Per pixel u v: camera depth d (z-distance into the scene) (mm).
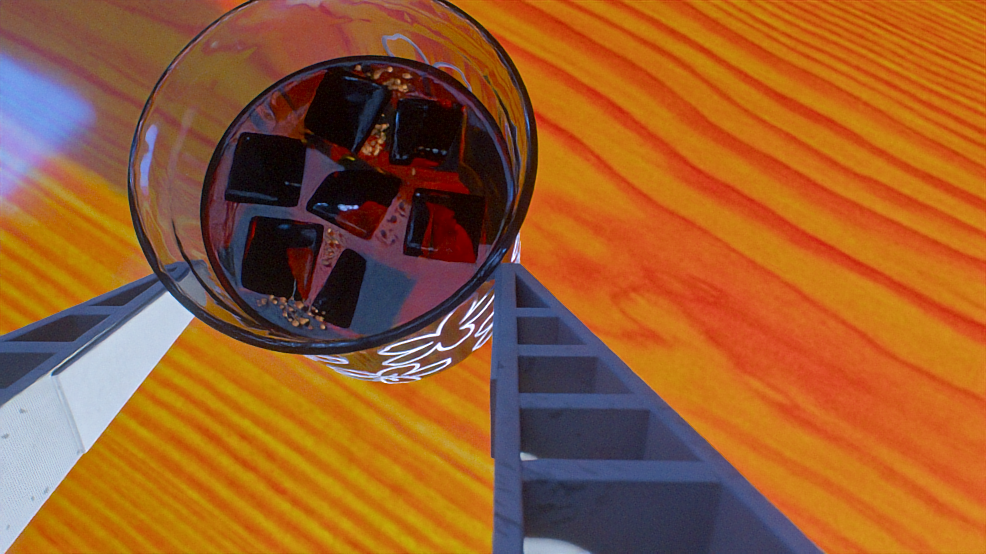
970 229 205
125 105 231
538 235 210
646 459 86
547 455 87
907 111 217
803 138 216
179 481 194
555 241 210
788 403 193
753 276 204
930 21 225
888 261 203
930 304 199
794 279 203
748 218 209
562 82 225
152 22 240
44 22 242
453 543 186
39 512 194
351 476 193
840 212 208
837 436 190
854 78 221
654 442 83
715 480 70
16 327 210
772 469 188
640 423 84
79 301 211
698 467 72
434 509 189
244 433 197
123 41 238
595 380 99
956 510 183
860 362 195
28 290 213
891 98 218
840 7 229
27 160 226
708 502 71
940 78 219
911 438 189
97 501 194
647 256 207
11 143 228
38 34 240
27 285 214
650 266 206
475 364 200
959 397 191
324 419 197
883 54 223
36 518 193
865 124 216
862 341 197
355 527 189
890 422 190
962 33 224
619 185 214
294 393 200
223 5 240
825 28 227
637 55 227
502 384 89
